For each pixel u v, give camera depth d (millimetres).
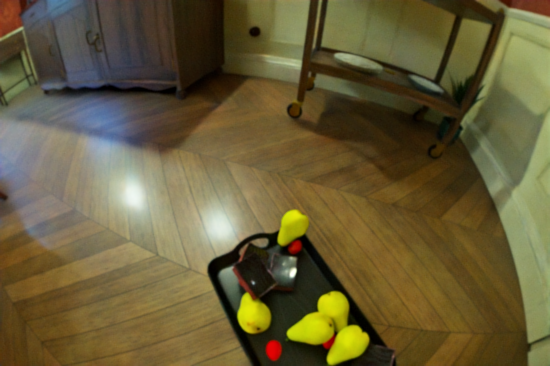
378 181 804
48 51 1038
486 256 584
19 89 1740
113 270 497
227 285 509
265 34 1237
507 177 713
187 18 888
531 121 553
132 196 674
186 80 1100
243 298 463
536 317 342
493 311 441
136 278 495
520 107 623
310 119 1073
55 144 861
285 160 843
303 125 1028
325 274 537
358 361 372
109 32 890
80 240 537
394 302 497
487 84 894
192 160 811
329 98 1280
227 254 542
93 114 1065
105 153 818
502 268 544
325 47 1110
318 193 740
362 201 730
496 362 325
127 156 810
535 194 521
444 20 807
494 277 524
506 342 358
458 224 683
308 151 892
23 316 326
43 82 1313
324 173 809
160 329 420
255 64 1392
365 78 810
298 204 703
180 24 864
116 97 1217
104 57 1021
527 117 579
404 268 565
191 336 421
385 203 731
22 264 428
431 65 1033
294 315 471
